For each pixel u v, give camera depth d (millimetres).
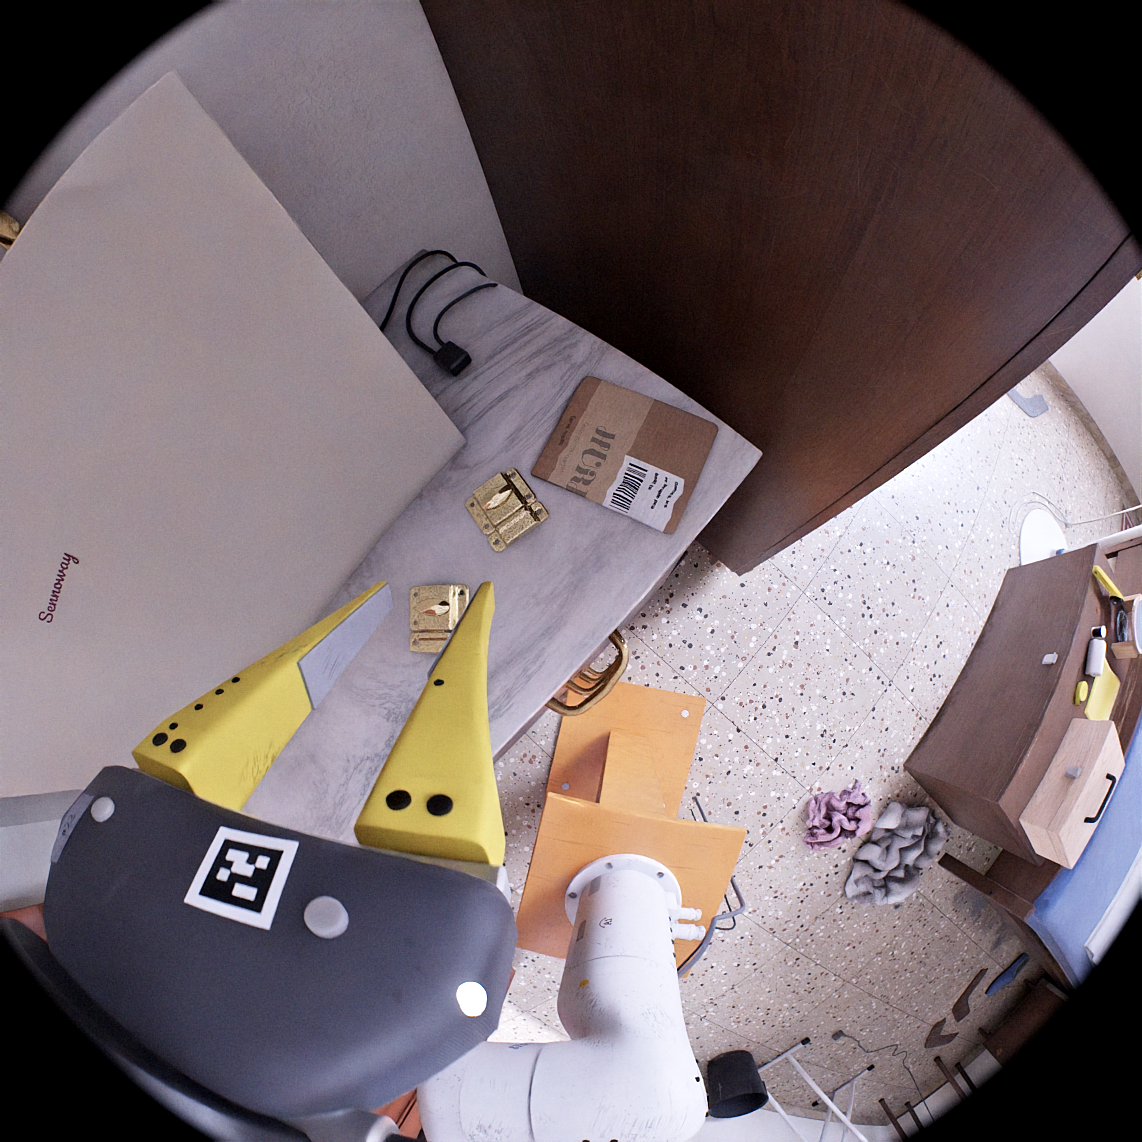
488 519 338
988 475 1020
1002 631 843
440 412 303
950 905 779
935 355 217
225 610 246
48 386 73
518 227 466
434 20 160
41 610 110
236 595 248
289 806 327
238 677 91
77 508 113
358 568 353
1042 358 134
